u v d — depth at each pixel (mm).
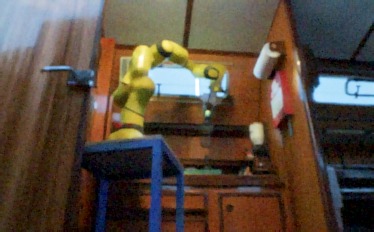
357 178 1807
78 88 1073
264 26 2212
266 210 1765
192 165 2309
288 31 1904
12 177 925
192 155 2364
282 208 1773
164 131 2382
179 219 1484
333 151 2686
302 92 1661
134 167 1579
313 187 1516
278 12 2081
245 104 2400
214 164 2308
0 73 1097
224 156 2390
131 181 1745
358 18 2178
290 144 1809
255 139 2170
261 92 2370
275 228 1724
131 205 1692
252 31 2243
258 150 2130
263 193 1801
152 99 2312
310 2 2068
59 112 1029
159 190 1203
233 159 2343
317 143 1509
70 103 1046
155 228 1136
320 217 1433
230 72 2381
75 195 909
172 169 1612
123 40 2264
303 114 1662
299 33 2268
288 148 1835
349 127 2498
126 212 1685
